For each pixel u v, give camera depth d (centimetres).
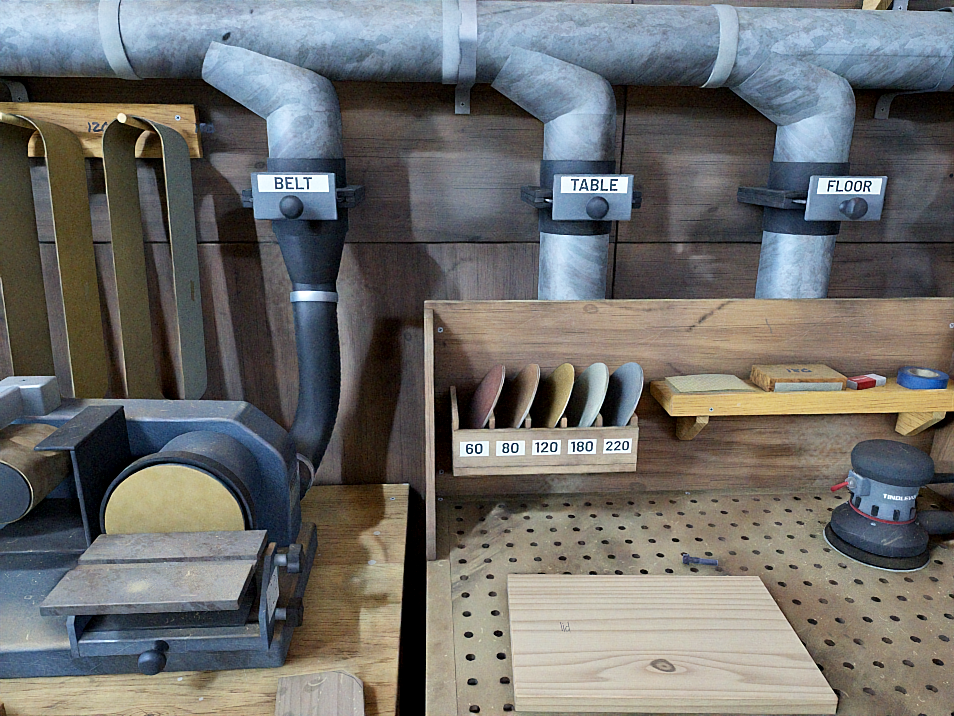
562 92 89.2
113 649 71.6
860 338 100.3
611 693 63.4
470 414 94.6
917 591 81.6
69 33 83.3
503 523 95.7
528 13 86.9
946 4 103.1
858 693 66.2
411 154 104.3
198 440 82.6
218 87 89.0
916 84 94.5
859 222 112.1
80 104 97.5
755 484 106.3
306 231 91.7
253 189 84.6
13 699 72.3
